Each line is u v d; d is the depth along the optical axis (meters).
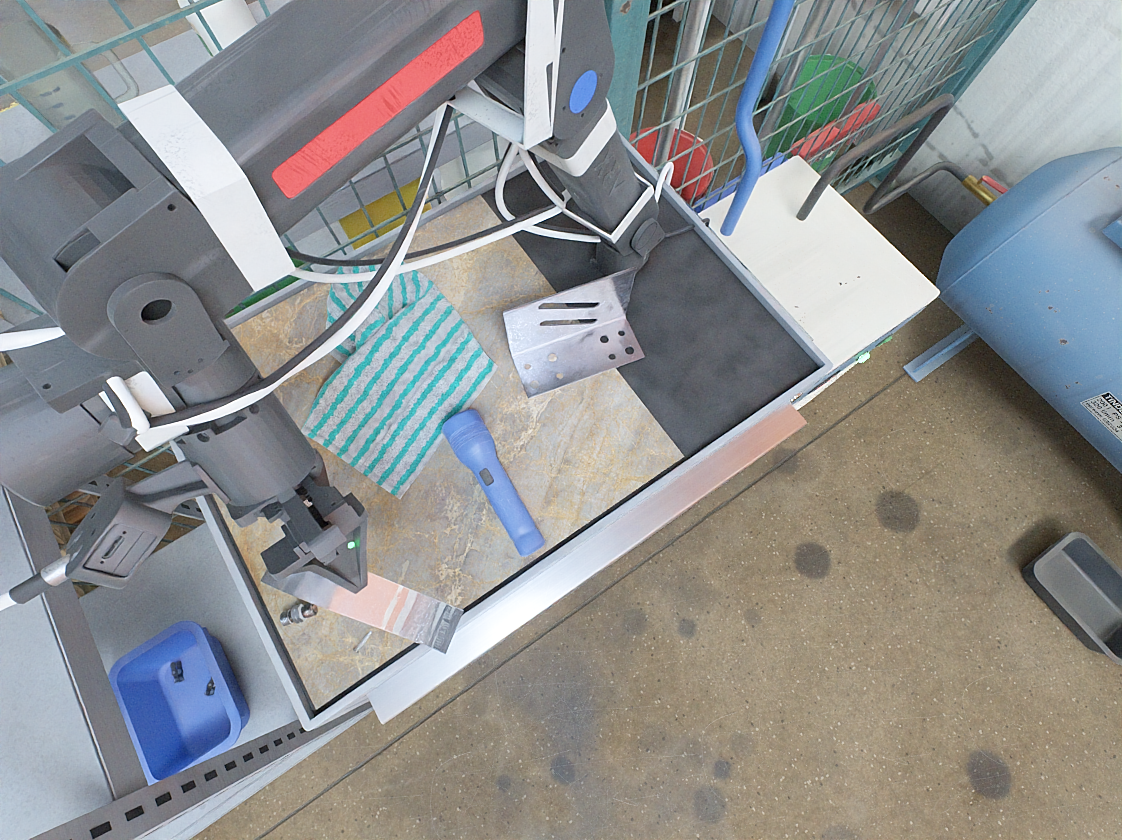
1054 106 1.410
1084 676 1.395
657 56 2.086
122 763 0.516
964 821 1.299
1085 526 1.514
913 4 1.168
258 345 0.642
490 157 1.039
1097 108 1.342
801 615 1.448
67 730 0.506
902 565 1.486
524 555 0.542
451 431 0.563
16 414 0.227
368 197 0.733
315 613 0.540
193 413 0.262
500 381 0.625
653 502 0.613
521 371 0.626
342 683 0.527
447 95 0.262
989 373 1.661
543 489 0.585
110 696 0.547
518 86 0.305
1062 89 1.378
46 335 0.234
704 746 1.354
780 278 1.058
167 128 0.206
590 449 0.598
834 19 1.764
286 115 0.212
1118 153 1.147
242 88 0.213
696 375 0.627
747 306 0.654
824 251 1.076
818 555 1.496
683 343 0.640
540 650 1.427
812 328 1.023
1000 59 1.453
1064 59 1.344
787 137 1.772
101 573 0.274
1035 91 1.427
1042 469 1.566
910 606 1.452
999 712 1.371
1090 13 1.262
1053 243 1.162
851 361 1.118
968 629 1.433
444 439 0.603
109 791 0.491
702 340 0.641
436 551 0.565
